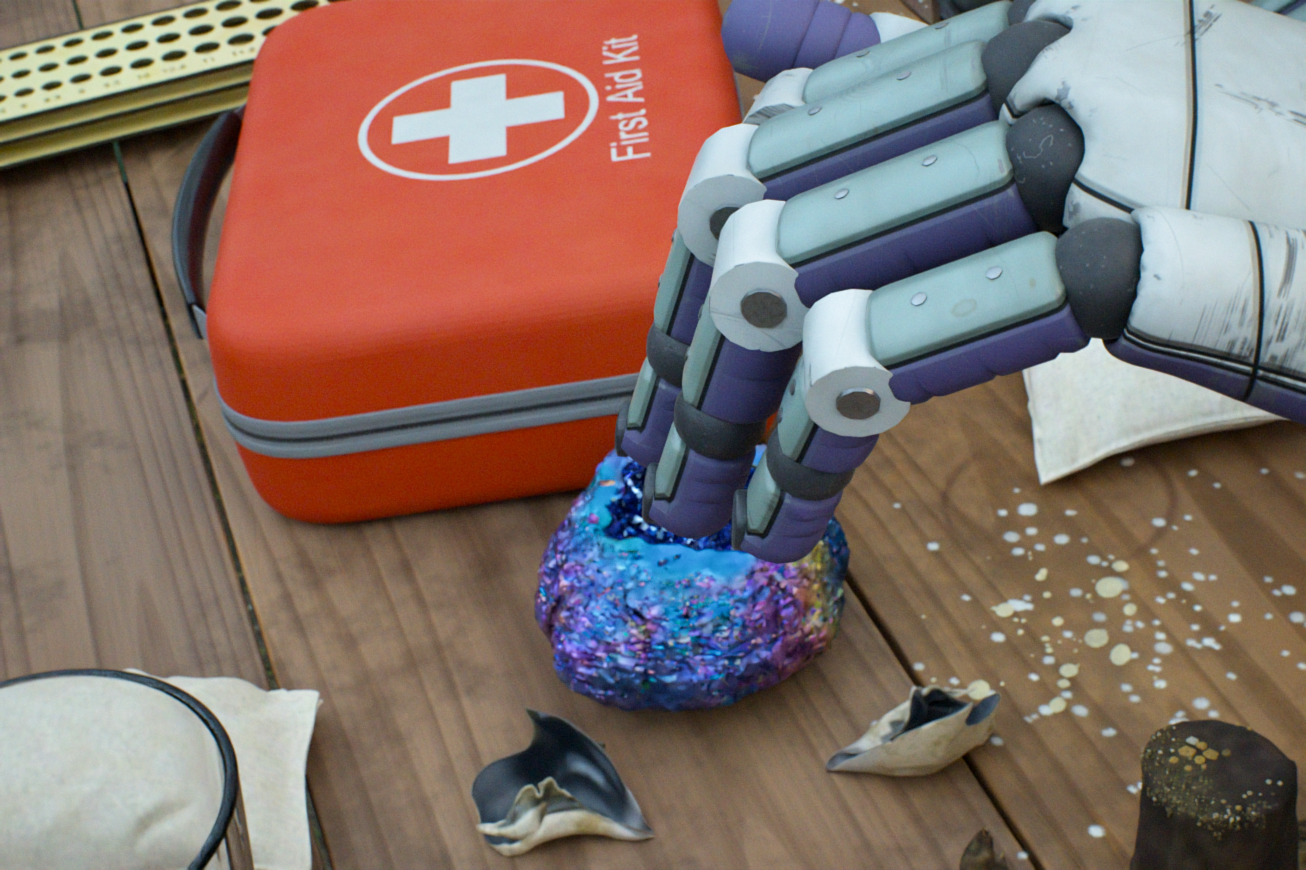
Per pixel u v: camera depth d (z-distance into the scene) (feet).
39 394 2.782
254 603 2.401
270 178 2.598
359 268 2.409
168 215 3.114
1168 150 0.941
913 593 2.288
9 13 3.751
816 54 1.168
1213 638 2.181
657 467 1.119
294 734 2.157
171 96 3.226
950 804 2.046
